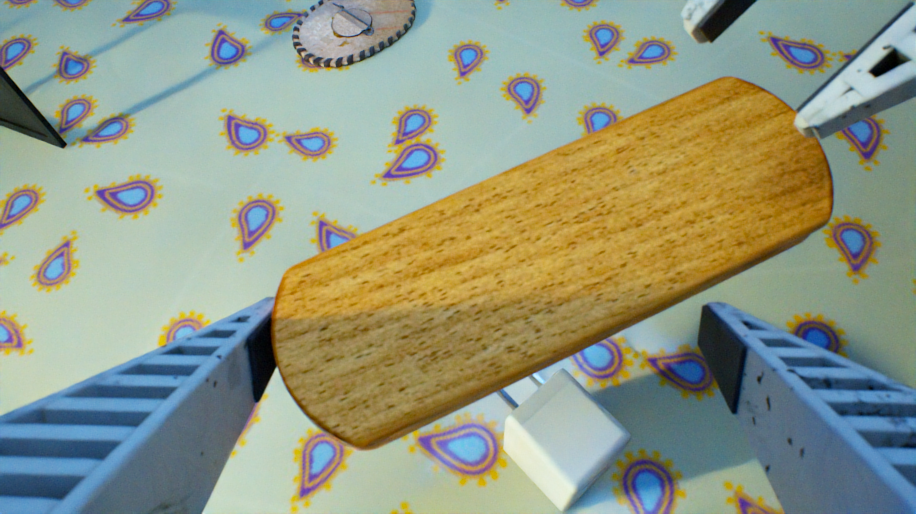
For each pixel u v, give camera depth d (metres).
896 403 0.099
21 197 0.333
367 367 0.131
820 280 0.279
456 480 0.247
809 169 0.144
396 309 0.135
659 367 0.264
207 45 0.383
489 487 0.245
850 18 0.358
